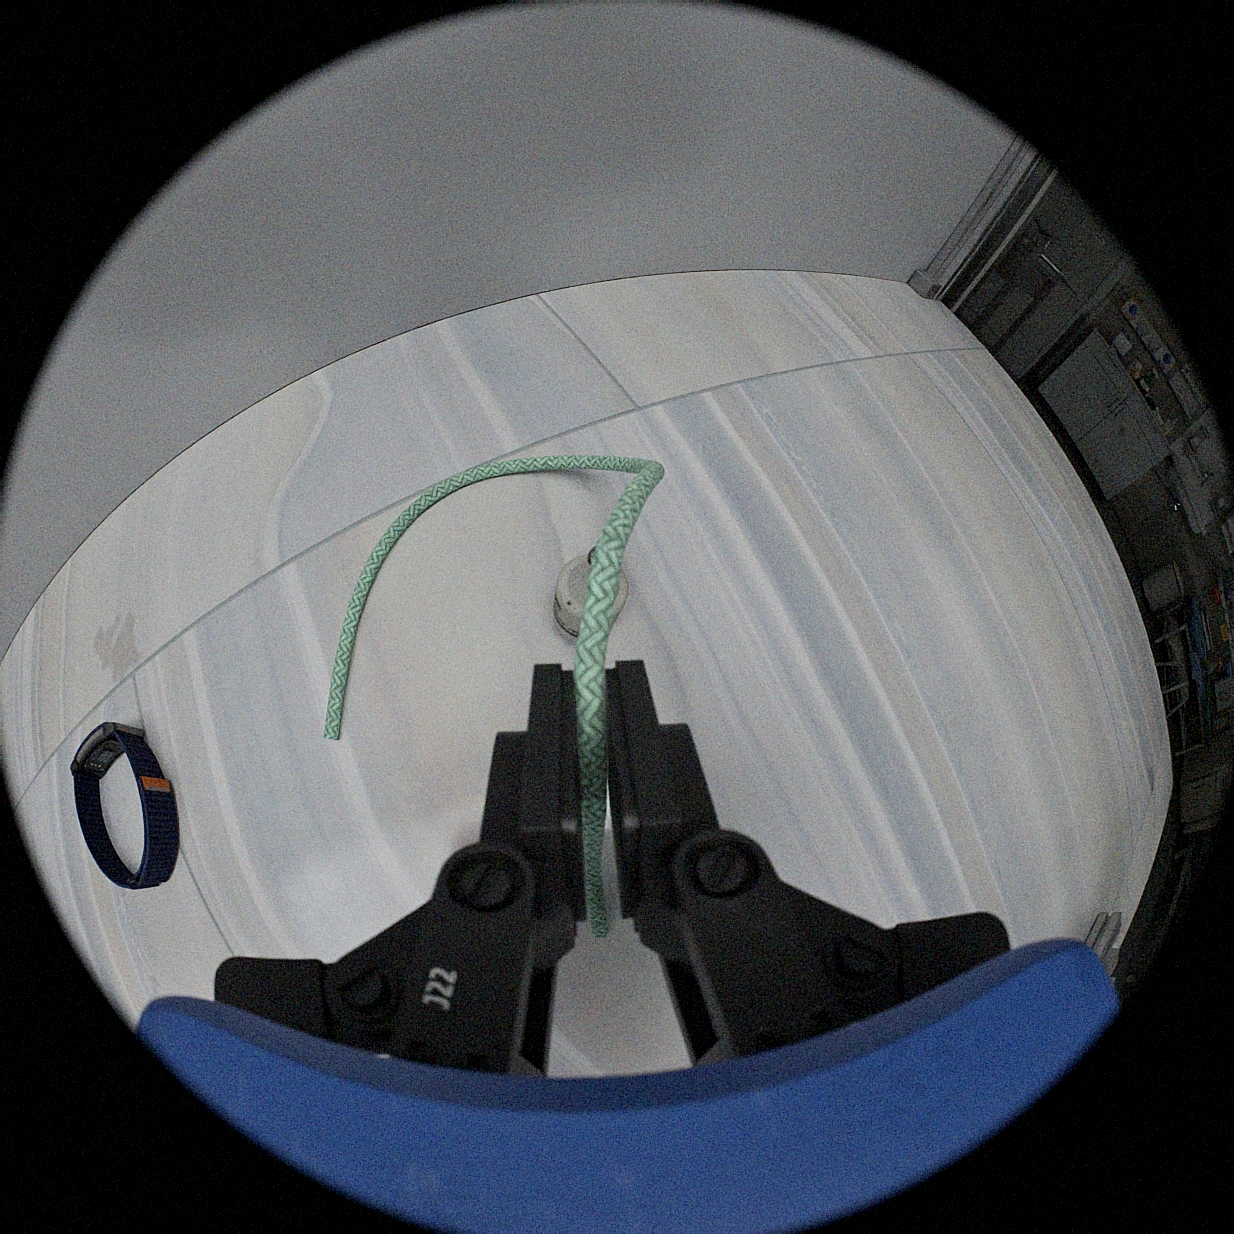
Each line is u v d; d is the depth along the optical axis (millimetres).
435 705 153
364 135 82
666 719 166
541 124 117
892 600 202
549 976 55
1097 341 1240
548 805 57
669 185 183
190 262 79
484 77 77
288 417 177
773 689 176
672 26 62
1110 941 130
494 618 166
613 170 161
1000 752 189
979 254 560
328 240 124
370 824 135
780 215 232
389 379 192
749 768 165
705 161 170
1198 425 767
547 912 50
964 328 370
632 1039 124
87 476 108
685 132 145
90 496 118
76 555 126
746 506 201
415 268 169
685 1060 123
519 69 79
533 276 215
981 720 192
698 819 64
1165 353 778
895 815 169
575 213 183
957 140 134
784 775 166
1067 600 246
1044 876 171
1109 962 127
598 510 187
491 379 201
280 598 152
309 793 134
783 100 122
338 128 70
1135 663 264
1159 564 1618
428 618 161
